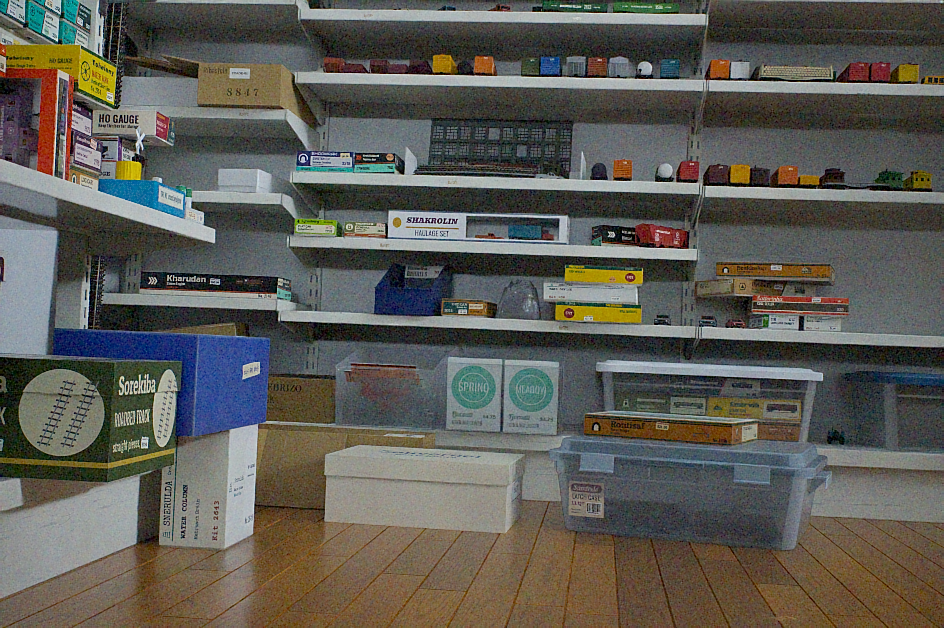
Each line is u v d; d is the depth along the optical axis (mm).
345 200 2742
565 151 2674
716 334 2349
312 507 2046
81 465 1245
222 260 2766
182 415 1459
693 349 2480
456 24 2530
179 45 2794
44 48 1525
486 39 2641
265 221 2759
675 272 2662
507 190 2560
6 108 1480
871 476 2238
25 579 1316
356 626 1209
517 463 1970
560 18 2441
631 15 2426
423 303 2395
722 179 2423
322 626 1203
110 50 2481
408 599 1350
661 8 2449
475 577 1505
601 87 2427
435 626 1224
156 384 1365
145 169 2788
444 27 2558
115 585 1357
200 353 1470
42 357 1304
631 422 1956
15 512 1287
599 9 2472
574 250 2422
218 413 1549
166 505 1620
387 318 2416
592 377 2672
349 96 2666
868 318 2617
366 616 1256
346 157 2480
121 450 1276
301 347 2741
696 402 2294
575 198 2644
